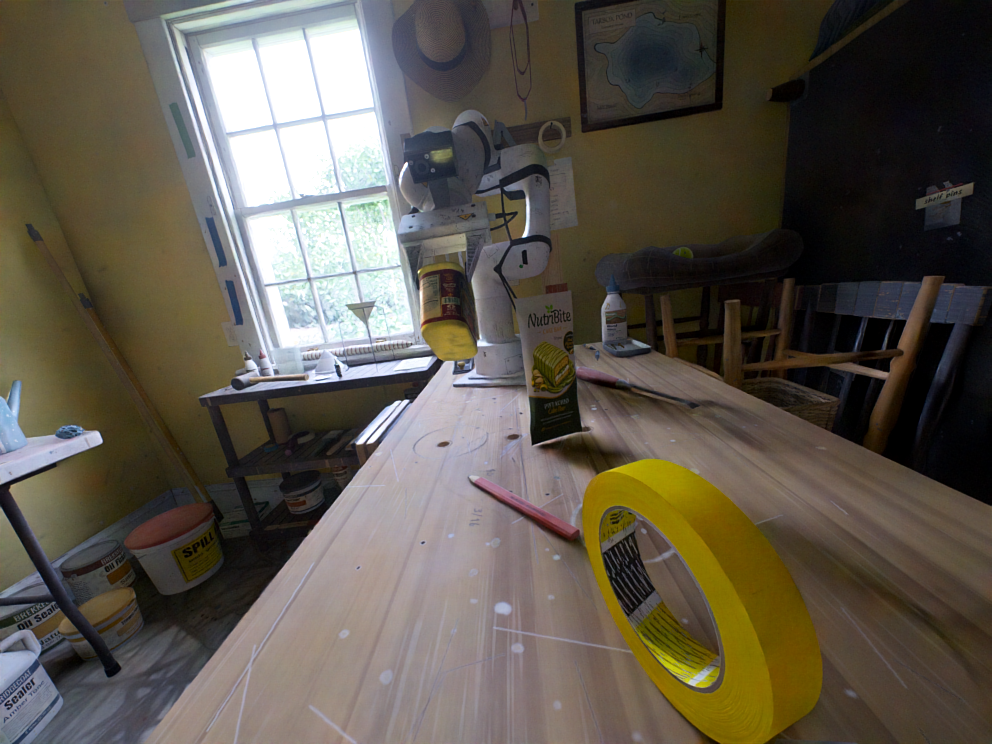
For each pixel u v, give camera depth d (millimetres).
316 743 179
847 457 351
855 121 1060
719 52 1304
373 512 368
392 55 1344
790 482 326
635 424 488
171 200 1533
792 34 1296
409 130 1409
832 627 200
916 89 901
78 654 1203
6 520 1318
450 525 331
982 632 187
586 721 173
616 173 1439
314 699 199
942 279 681
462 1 1285
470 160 625
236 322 1644
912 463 801
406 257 509
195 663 1112
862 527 265
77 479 1538
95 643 1077
